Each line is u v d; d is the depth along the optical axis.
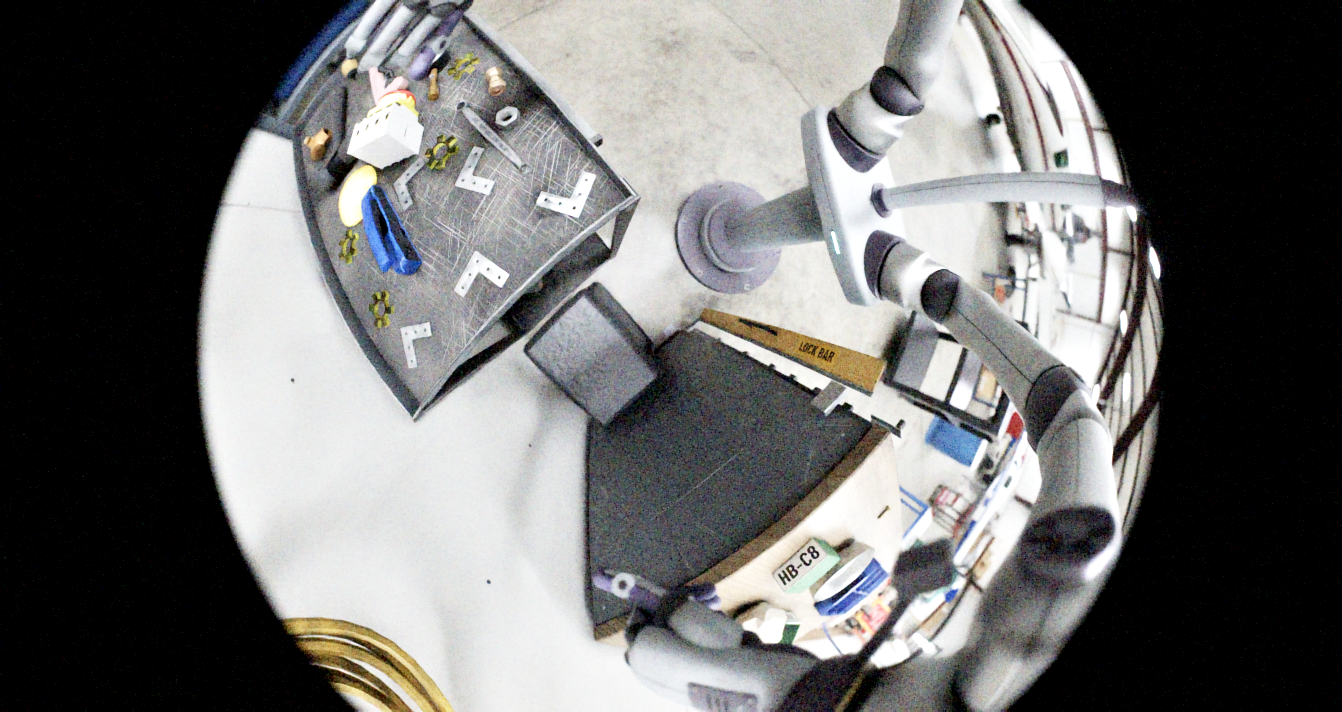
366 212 0.162
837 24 0.990
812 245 1.371
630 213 0.360
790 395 0.500
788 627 0.373
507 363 0.800
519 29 0.627
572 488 0.644
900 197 0.415
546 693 0.137
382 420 0.258
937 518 4.309
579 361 0.764
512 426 0.609
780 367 1.488
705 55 0.948
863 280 0.514
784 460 0.396
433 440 0.346
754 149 1.161
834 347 0.467
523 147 0.264
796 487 0.345
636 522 0.474
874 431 0.320
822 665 0.061
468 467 0.387
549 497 0.537
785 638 0.353
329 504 0.098
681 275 1.226
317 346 0.168
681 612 0.115
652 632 0.105
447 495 0.300
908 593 0.053
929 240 1.690
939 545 0.056
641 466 0.616
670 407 0.752
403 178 0.209
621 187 0.301
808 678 0.056
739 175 1.178
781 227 0.748
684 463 0.537
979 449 1.654
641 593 0.133
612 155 1.012
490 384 0.637
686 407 0.702
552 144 0.274
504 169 0.265
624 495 0.564
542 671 0.170
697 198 1.114
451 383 0.407
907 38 0.121
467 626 0.156
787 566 0.303
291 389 0.099
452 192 0.249
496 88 0.217
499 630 0.187
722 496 0.415
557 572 0.374
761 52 0.998
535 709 0.101
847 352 0.435
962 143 1.696
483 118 0.231
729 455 0.480
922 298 0.420
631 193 0.291
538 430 0.708
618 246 0.710
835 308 1.509
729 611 0.321
